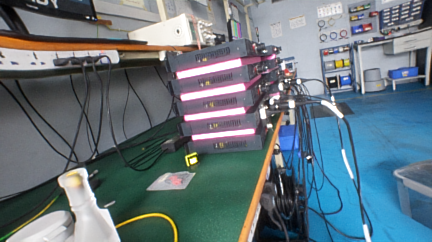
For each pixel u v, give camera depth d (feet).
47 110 2.620
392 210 3.909
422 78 12.467
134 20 4.274
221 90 2.049
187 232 1.157
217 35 5.697
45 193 2.034
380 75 12.758
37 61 1.509
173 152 2.459
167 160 2.254
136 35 3.679
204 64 1.997
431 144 5.879
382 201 4.167
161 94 4.794
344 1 13.394
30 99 2.468
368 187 4.672
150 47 2.714
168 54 2.989
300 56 15.112
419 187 3.284
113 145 3.497
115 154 2.857
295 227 3.864
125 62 3.444
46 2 2.248
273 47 3.475
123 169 2.263
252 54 2.117
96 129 3.247
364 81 13.202
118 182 1.967
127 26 4.079
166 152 2.492
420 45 11.382
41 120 2.545
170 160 2.236
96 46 1.986
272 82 3.692
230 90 2.024
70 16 2.443
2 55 1.379
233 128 2.043
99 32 3.472
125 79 3.893
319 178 5.447
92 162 2.695
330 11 13.793
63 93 2.833
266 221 3.643
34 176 2.422
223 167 1.823
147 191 1.693
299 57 15.149
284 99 2.708
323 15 13.989
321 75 15.006
